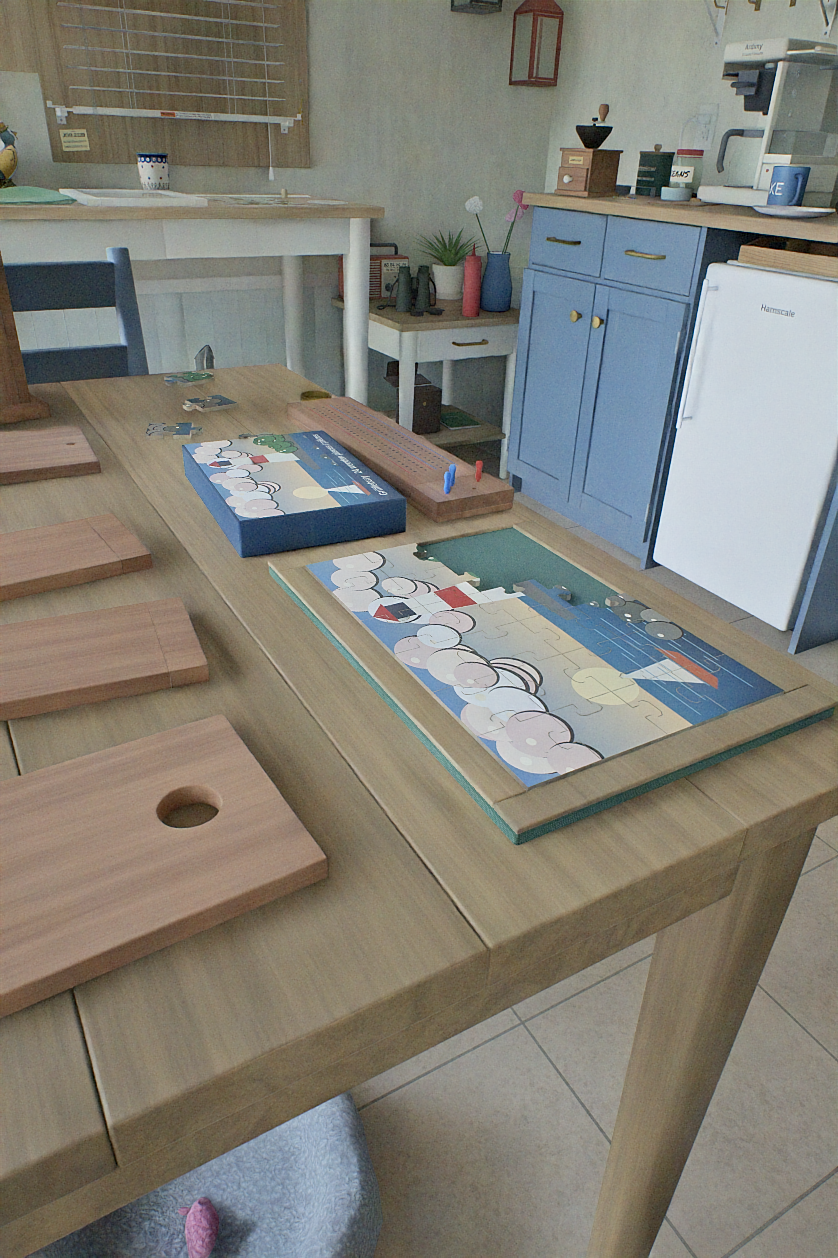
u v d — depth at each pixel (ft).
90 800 1.277
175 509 2.381
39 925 1.074
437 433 9.395
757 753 1.499
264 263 8.965
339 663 1.709
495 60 9.207
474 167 9.641
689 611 1.956
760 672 1.664
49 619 1.744
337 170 8.905
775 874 1.710
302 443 2.617
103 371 3.654
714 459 6.717
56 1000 1.026
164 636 1.701
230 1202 2.885
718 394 6.538
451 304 9.203
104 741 1.465
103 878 1.145
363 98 8.708
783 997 3.847
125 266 3.542
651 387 7.096
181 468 2.674
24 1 7.001
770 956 4.042
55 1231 1.127
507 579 2.009
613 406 7.544
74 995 1.040
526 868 1.241
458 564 2.071
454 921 1.152
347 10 8.266
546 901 1.188
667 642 1.747
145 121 7.810
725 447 6.596
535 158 9.965
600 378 7.607
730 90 7.753
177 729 1.437
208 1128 1.192
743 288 6.127
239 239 6.998
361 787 1.384
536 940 1.163
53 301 3.475
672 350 6.773
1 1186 0.855
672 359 6.794
